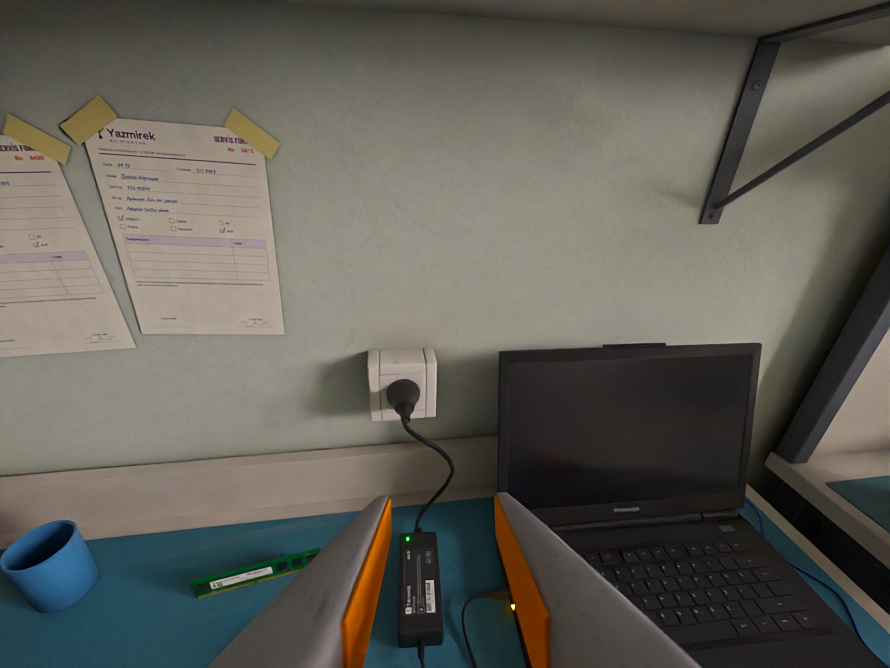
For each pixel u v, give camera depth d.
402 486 0.544
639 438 0.471
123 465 0.488
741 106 0.396
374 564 0.111
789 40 0.366
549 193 0.412
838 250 0.499
